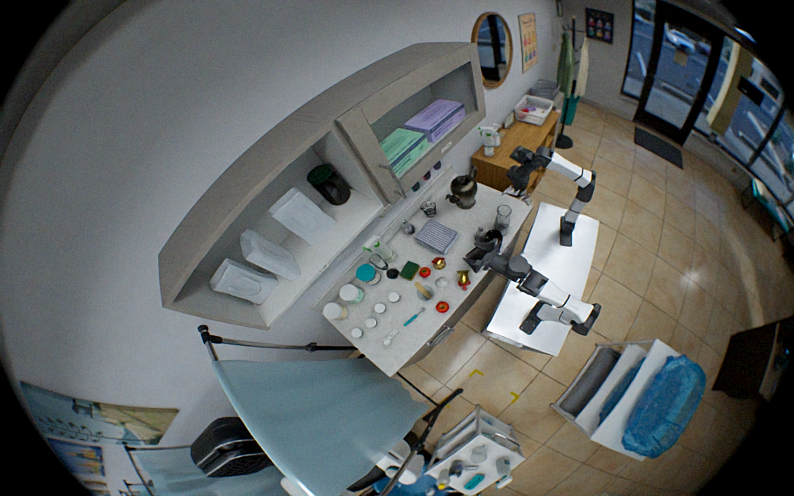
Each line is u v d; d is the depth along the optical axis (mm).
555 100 1494
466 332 1722
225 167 522
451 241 1153
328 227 732
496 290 1816
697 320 871
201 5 186
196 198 499
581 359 1286
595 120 2345
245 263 717
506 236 1111
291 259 701
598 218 1777
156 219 427
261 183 413
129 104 231
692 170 1440
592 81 2120
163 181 402
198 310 430
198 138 421
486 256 697
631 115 2042
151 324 499
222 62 342
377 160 580
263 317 654
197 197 500
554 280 971
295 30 401
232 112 449
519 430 1151
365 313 1134
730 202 963
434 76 530
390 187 677
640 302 1277
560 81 1561
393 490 910
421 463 838
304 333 1225
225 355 838
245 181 437
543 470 839
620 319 1300
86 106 134
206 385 804
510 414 1256
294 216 616
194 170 458
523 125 1468
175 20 173
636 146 1939
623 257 1521
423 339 988
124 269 383
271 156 452
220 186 481
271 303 672
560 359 1356
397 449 877
